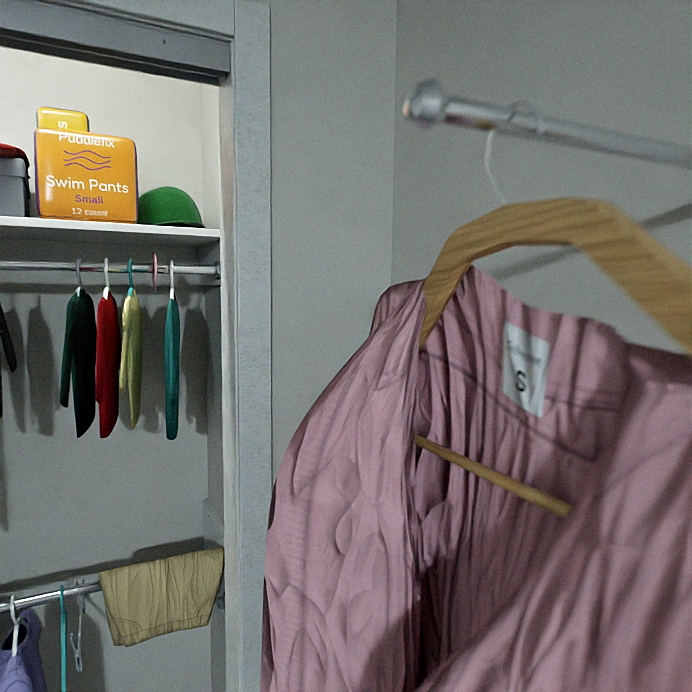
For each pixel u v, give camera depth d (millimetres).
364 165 937
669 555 188
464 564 407
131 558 1552
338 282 937
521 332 312
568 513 245
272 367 898
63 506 1456
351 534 407
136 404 1175
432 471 431
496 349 340
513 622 261
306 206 896
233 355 876
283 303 895
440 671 287
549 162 641
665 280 205
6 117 1309
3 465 1382
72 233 1175
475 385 375
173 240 1323
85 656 1522
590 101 587
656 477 201
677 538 187
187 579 1290
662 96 514
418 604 413
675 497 192
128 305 1093
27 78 1320
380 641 419
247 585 905
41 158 1057
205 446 1617
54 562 1460
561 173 626
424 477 438
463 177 787
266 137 841
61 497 1451
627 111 547
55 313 1400
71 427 1445
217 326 1428
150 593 1250
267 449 896
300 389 925
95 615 1523
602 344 260
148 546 1571
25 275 1361
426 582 462
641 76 532
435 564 452
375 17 917
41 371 1399
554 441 295
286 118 865
